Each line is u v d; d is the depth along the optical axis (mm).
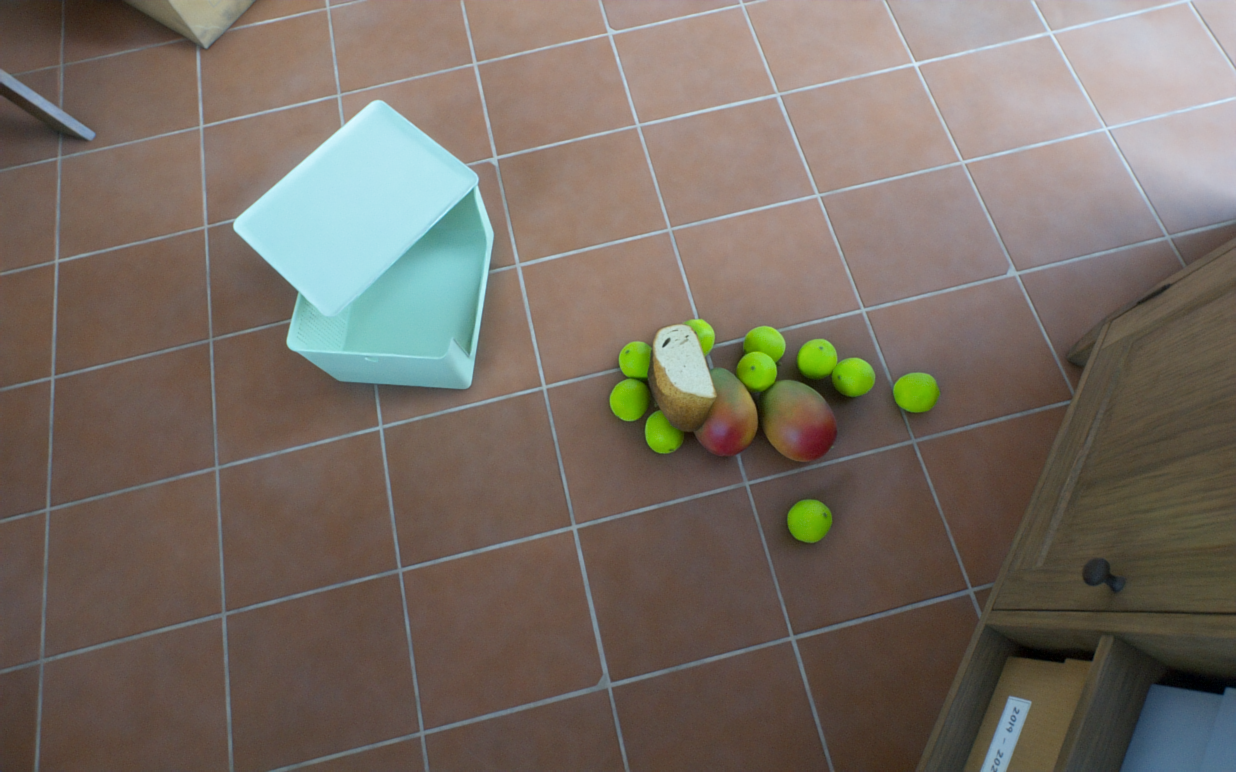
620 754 997
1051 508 913
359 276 1062
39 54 1461
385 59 1419
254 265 1277
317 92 1400
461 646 1053
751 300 1213
